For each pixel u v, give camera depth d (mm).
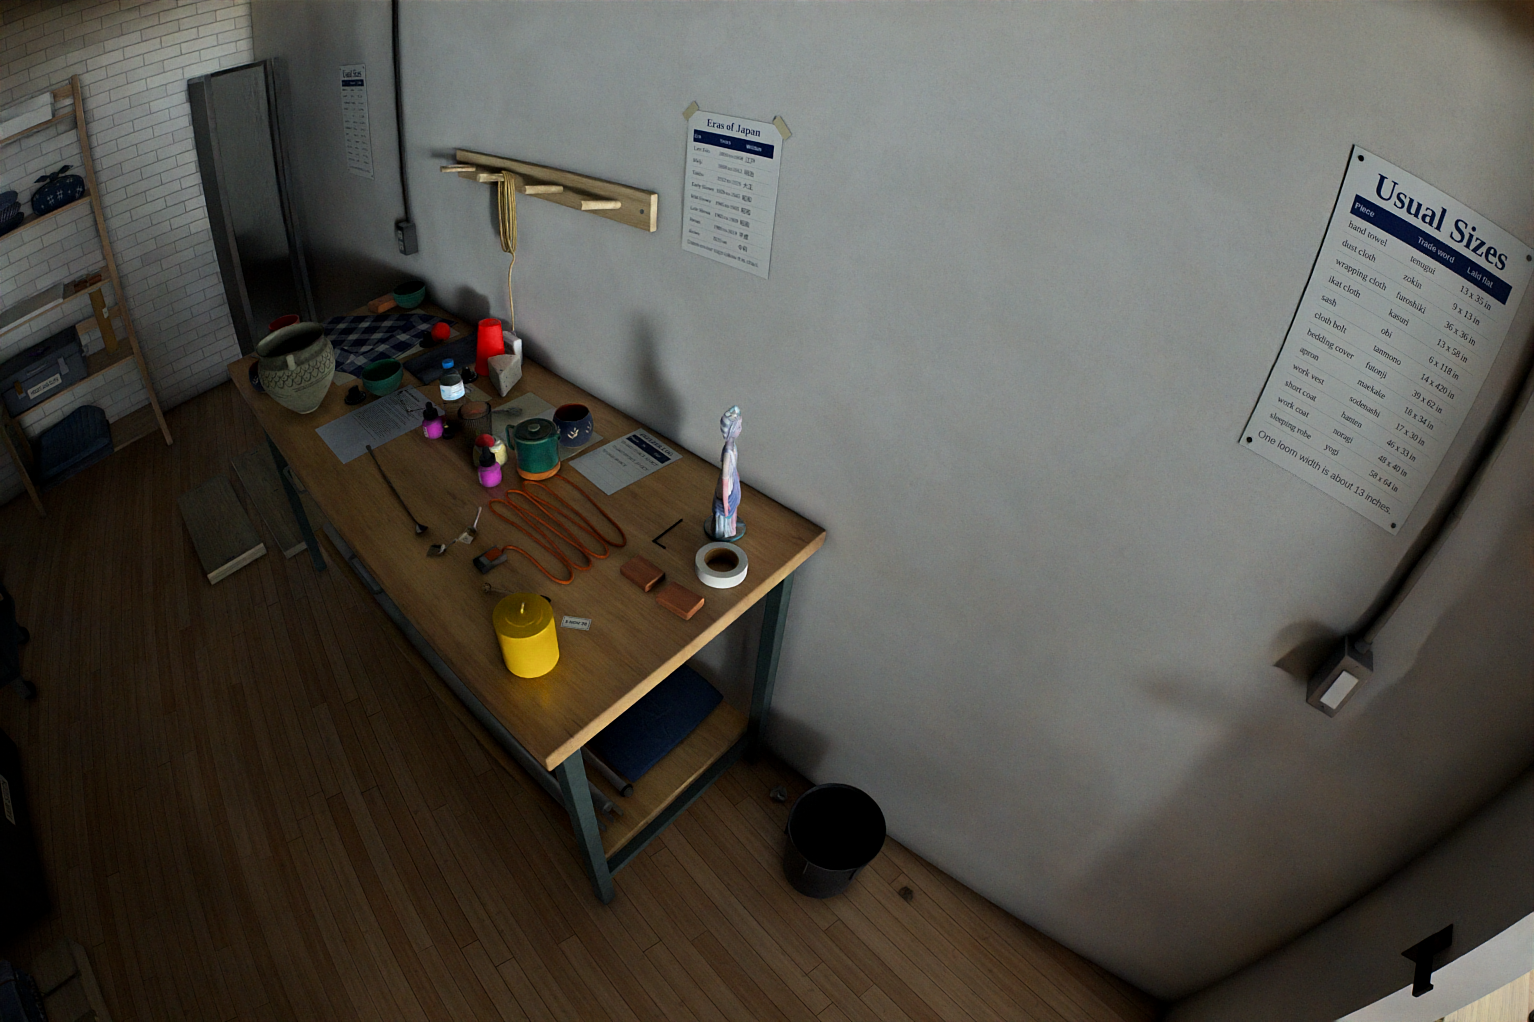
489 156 1541
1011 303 941
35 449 2318
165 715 1710
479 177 1434
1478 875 561
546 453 1405
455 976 1347
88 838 1295
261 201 2578
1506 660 576
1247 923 1080
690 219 1255
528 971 1395
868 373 1168
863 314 1118
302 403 1509
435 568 1217
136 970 1067
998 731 1343
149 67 2073
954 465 1138
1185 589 941
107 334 2414
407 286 2085
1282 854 969
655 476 1490
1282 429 743
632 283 1445
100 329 2378
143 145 2270
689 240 1282
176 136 2402
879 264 1053
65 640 1805
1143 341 834
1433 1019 538
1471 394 531
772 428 1377
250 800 1580
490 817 1714
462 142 1620
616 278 1471
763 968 1476
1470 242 465
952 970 1481
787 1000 1412
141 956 1104
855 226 1047
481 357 1734
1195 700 1000
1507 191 402
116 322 2577
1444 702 670
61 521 2275
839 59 913
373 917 1417
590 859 1356
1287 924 1006
